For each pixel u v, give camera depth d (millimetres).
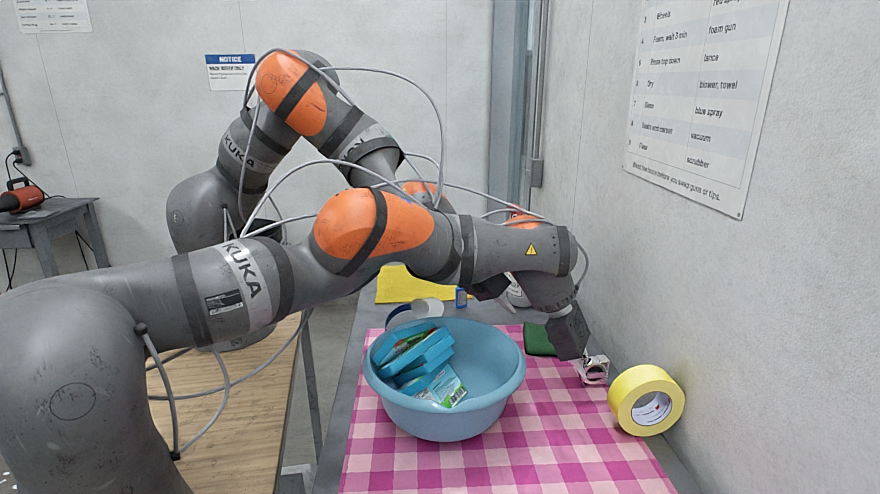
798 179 584
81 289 525
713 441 765
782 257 613
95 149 2893
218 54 2747
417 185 986
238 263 616
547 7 1598
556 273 890
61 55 2699
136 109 2827
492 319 1308
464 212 3170
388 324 1283
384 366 903
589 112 1287
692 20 797
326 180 3043
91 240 2948
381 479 778
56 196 2852
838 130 525
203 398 1011
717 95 736
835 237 533
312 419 1684
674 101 860
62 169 2923
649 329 977
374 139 949
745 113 674
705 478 788
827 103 539
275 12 2690
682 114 835
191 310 583
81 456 470
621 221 1102
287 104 902
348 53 2788
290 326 1314
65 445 456
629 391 830
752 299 670
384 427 897
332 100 927
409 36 2775
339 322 3119
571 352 955
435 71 2851
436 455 829
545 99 1714
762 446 654
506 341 959
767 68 629
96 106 2807
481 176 3091
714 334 760
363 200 714
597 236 1252
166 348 619
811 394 569
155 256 3155
